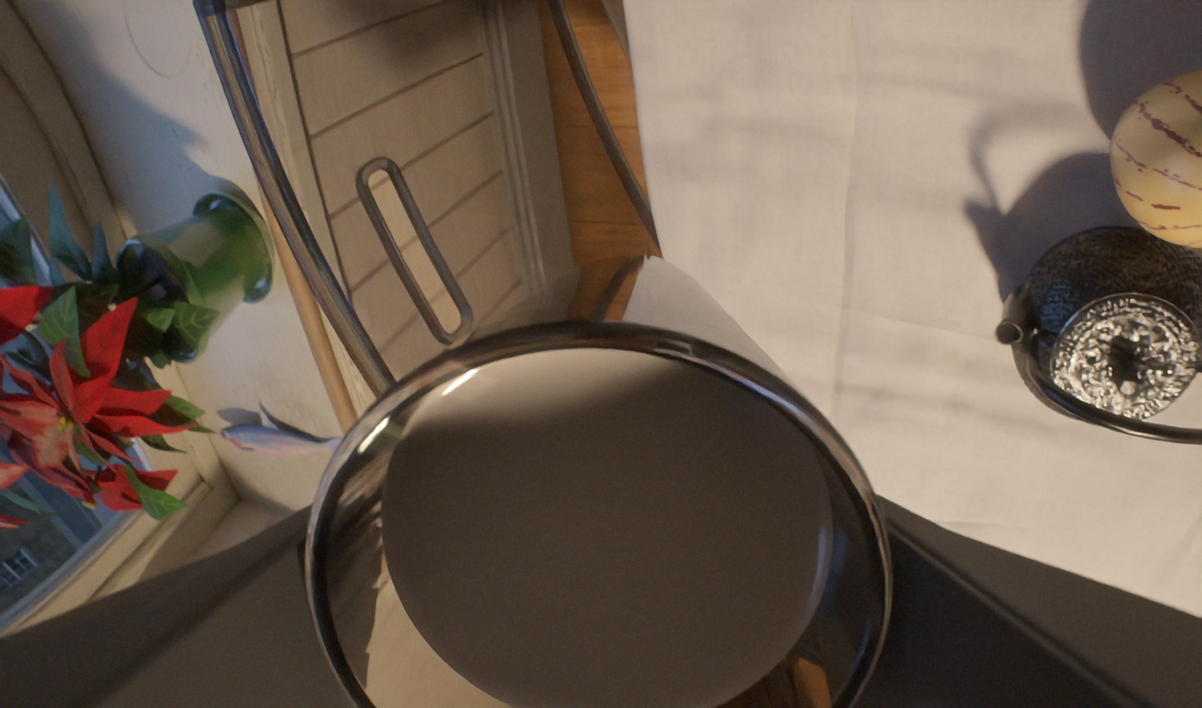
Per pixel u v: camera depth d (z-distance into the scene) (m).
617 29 1.103
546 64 1.181
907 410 0.439
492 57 1.040
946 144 0.341
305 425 0.928
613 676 0.095
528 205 1.207
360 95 0.801
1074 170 0.317
